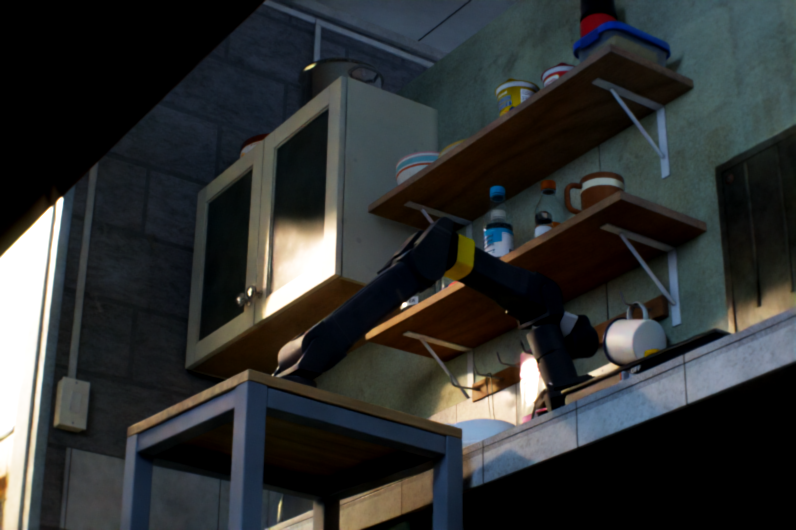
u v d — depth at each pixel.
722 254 2.584
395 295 2.264
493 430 2.209
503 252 2.881
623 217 2.586
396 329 3.059
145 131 3.897
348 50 4.420
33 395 3.492
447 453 2.061
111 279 3.687
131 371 3.632
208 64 4.096
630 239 2.665
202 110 4.030
